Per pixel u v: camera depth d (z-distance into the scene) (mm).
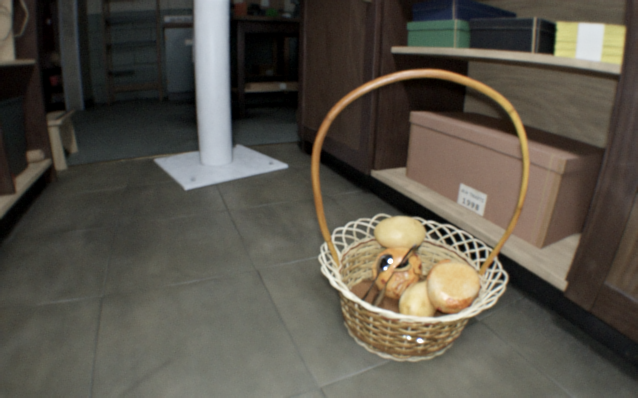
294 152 1653
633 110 373
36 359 433
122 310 580
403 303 536
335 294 669
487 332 556
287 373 481
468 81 430
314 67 1368
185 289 659
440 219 897
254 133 2042
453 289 505
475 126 813
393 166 1114
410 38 921
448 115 964
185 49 3568
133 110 3066
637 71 356
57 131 1292
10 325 487
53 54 3274
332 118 477
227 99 1324
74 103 3231
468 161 804
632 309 392
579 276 482
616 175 412
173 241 835
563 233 662
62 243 780
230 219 967
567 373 444
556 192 588
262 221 962
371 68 987
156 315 579
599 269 447
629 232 404
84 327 523
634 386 387
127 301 606
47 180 1190
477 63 1068
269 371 483
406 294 547
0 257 683
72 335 500
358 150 1133
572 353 482
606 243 435
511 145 674
